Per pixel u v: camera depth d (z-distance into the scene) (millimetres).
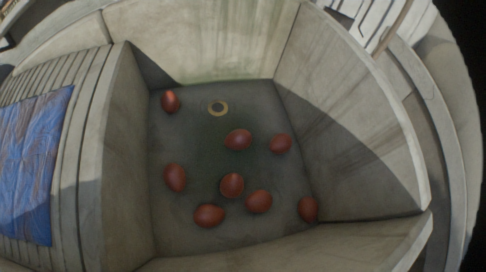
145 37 341
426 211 90
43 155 189
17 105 188
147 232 354
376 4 189
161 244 391
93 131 231
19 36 131
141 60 411
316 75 327
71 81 253
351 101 242
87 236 176
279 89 534
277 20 335
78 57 283
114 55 300
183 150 480
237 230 409
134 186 337
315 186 414
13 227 120
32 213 150
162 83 524
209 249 392
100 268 162
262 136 500
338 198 318
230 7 298
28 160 173
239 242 399
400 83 332
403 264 66
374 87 175
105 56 301
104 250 178
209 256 343
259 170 464
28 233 134
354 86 223
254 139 495
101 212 197
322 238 261
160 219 414
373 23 280
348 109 256
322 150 368
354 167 262
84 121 238
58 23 206
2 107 164
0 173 134
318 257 180
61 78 247
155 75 482
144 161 428
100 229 186
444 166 155
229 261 280
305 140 440
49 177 185
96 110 245
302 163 474
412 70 233
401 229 110
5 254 86
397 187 153
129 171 323
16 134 173
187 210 424
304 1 255
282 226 412
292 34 360
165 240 396
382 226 162
